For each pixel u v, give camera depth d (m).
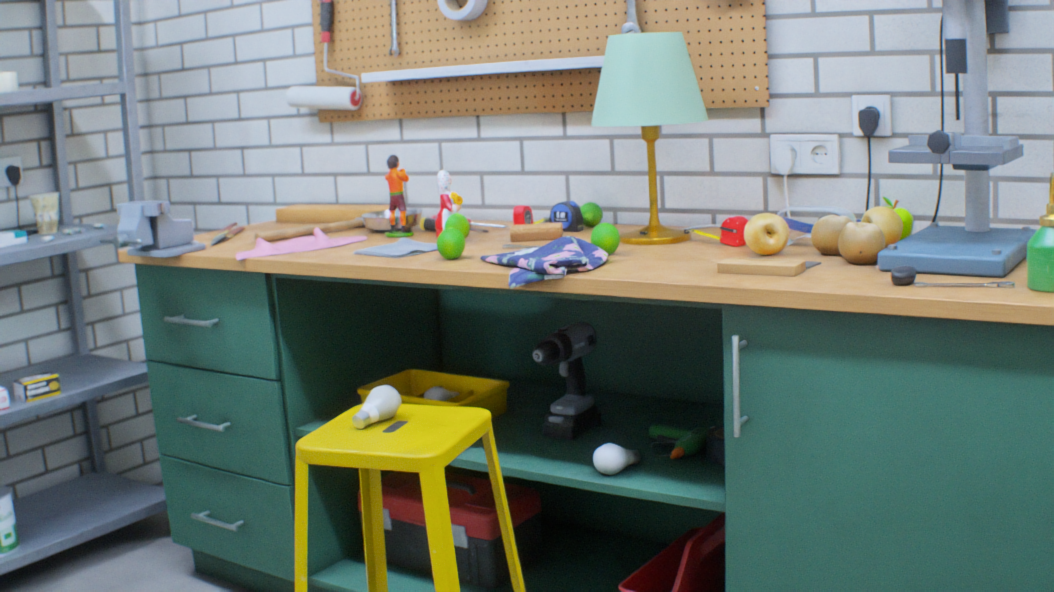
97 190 3.396
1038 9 2.027
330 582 2.585
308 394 2.595
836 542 1.829
